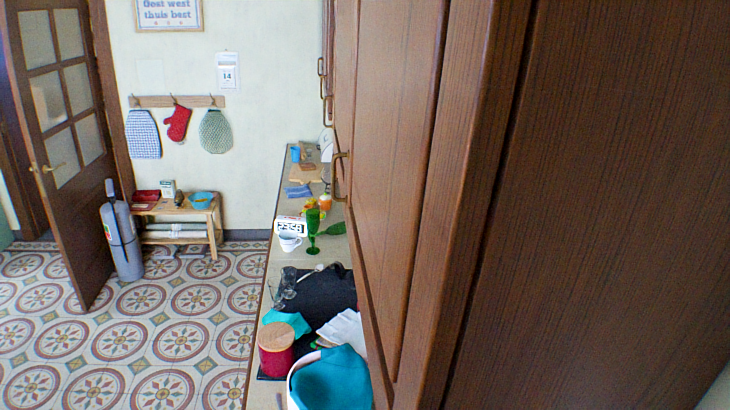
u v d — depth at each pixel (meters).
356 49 0.663
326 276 1.536
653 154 0.199
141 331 2.355
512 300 0.236
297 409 0.871
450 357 0.257
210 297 2.699
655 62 0.175
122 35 2.553
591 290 0.242
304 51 2.766
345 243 1.771
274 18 2.639
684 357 0.301
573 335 0.261
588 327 0.259
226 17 2.597
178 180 3.102
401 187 0.336
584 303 0.247
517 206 0.204
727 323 0.290
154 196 2.980
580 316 0.252
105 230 2.594
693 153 0.203
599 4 0.160
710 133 0.198
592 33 0.166
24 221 3.071
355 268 0.674
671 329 0.277
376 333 0.486
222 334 2.394
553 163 0.195
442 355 0.255
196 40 2.640
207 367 2.155
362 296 0.582
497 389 0.278
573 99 0.180
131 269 2.754
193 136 2.953
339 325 1.281
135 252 2.748
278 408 1.002
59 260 2.936
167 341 2.303
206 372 2.123
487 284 0.227
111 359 2.130
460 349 0.253
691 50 0.174
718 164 0.209
